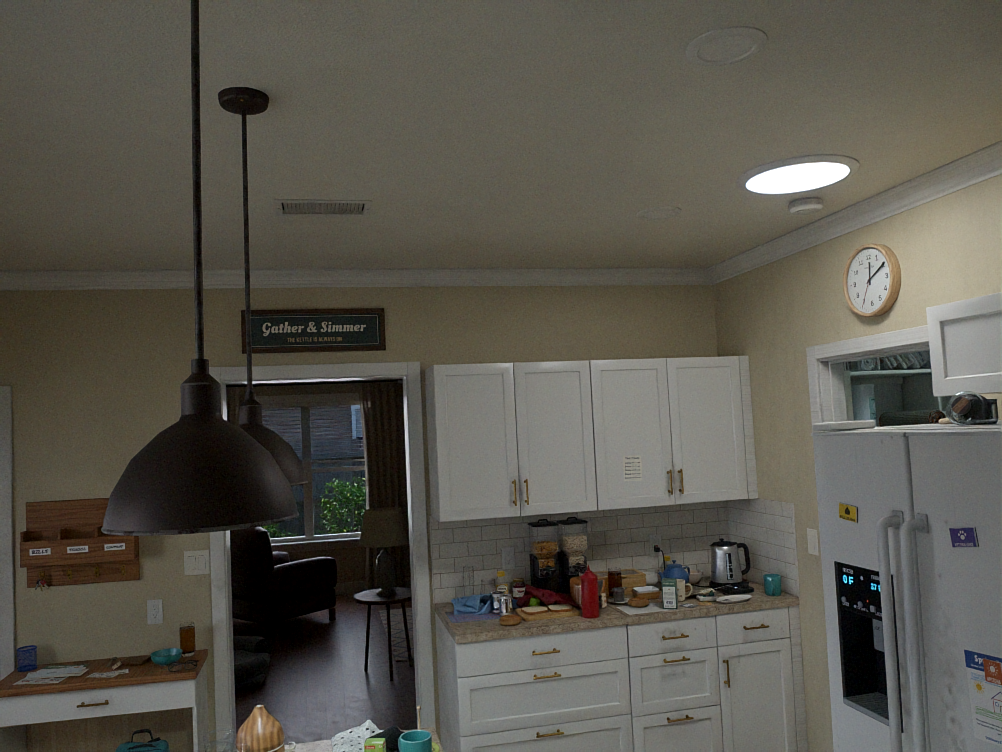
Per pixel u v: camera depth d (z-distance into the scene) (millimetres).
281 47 1680
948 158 2637
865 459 2112
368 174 2543
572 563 3965
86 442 3698
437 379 3763
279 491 1046
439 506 3727
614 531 4230
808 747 3699
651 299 4393
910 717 1966
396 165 2470
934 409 4453
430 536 4012
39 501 3633
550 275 4235
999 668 1688
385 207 2926
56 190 2533
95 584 3658
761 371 4017
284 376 3908
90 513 3664
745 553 4065
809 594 3667
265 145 2243
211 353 3855
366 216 3014
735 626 3670
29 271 3637
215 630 3744
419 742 1985
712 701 3616
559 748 3452
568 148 2391
